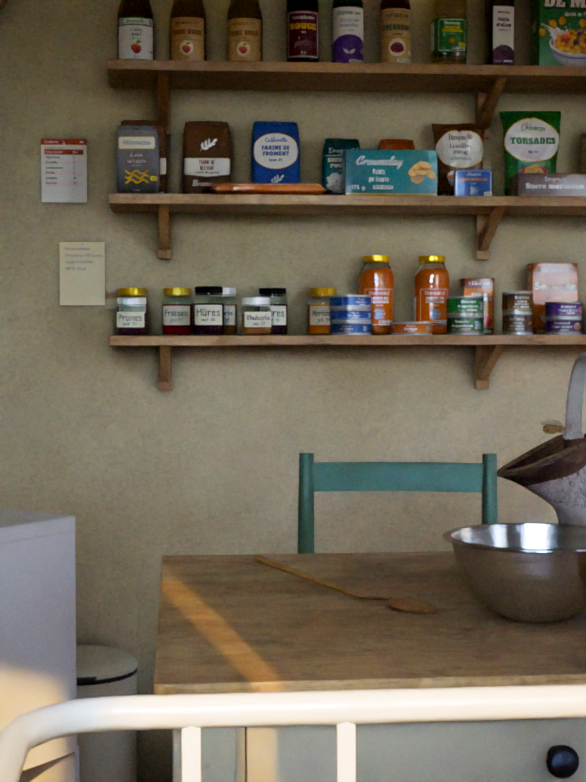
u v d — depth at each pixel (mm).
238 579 1962
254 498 3340
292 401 3338
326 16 3306
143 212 3270
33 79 3252
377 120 3327
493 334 3306
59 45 3254
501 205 3118
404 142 3254
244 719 267
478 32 3339
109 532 3313
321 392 3343
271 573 2010
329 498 3356
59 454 3294
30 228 3266
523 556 1595
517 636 1592
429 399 3367
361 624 1659
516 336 3133
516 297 3207
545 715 273
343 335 3099
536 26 3274
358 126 3324
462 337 3122
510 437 3388
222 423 3325
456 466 2511
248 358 3324
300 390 3338
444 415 3372
